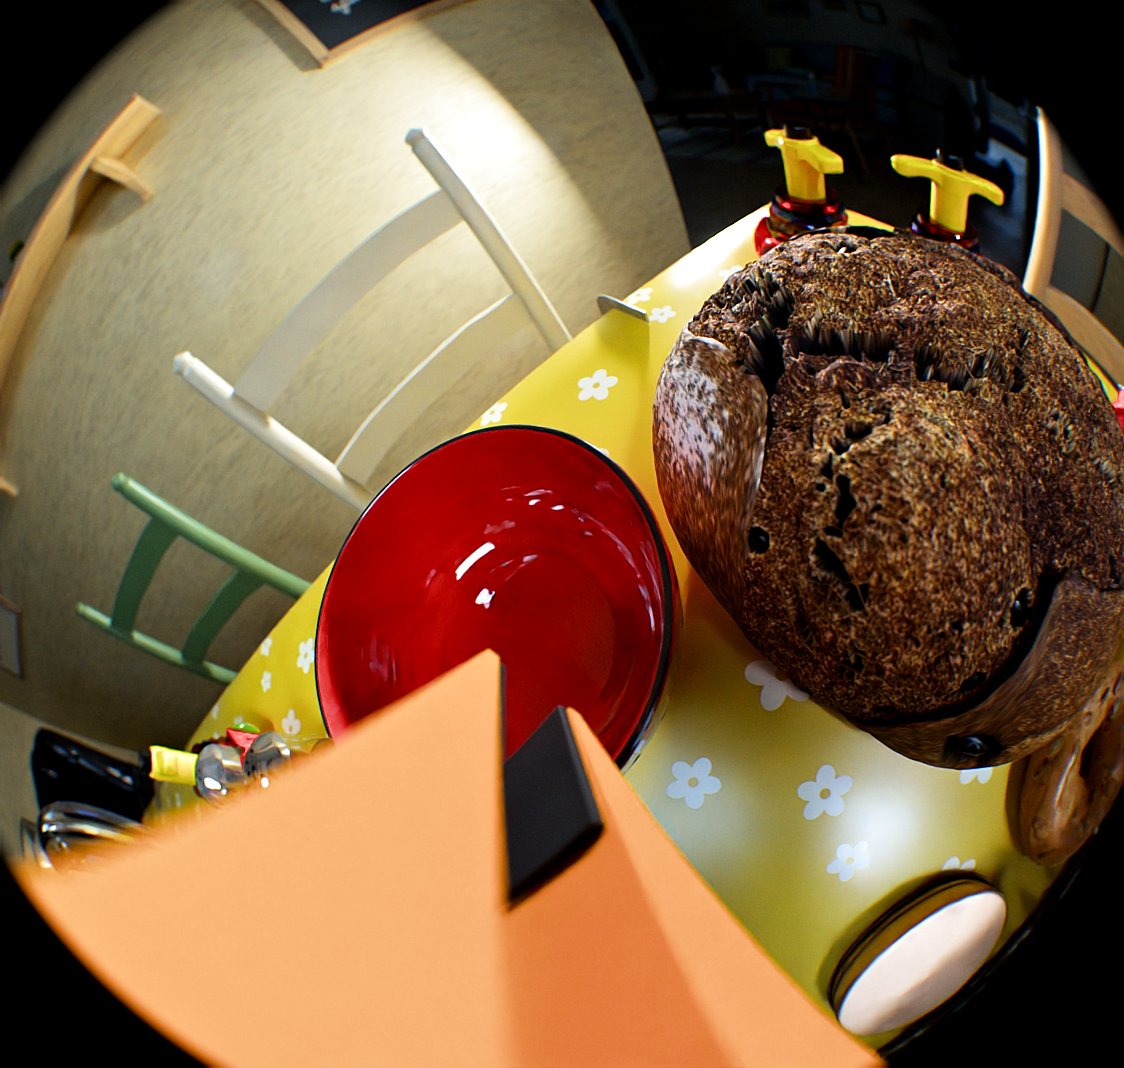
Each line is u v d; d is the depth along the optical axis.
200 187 0.357
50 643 0.540
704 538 0.101
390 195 0.601
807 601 0.072
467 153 0.606
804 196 0.130
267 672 0.244
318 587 0.252
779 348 0.093
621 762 0.068
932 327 0.055
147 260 0.377
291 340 0.342
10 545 0.343
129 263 0.349
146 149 0.205
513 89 0.520
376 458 0.475
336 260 0.641
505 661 0.144
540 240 0.841
